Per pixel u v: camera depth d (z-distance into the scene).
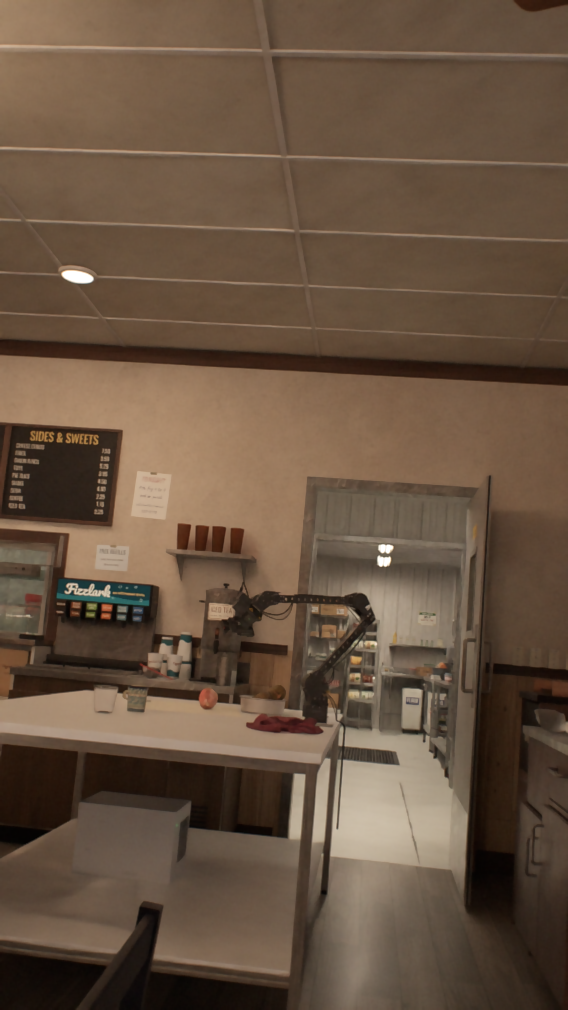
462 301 4.669
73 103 3.214
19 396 5.905
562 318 4.778
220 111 3.185
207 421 5.760
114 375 5.865
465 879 4.411
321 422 5.689
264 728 3.283
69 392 5.877
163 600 5.613
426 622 15.170
